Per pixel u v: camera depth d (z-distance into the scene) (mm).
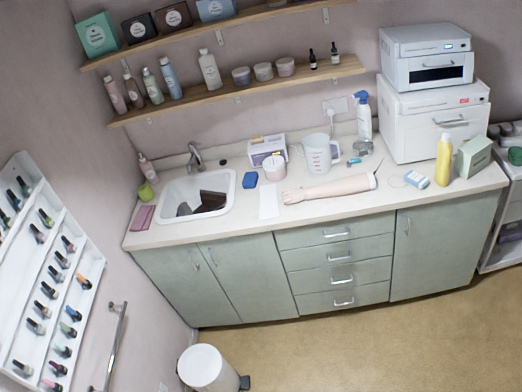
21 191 875
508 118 1589
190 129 1623
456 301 1773
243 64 1419
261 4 1244
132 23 1171
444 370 1500
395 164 1414
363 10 1266
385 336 1739
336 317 1899
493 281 1788
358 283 1638
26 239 864
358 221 1344
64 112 1142
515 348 1444
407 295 1747
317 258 1492
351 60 1335
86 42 1197
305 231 1373
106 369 1090
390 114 1332
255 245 1423
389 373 1577
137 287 1467
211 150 1685
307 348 1794
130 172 1601
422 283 1676
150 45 1178
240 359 1819
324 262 1513
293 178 1487
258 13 1125
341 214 1286
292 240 1408
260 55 1395
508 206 1416
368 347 1716
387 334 1745
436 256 1525
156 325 1553
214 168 1668
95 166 1313
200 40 1341
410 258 1523
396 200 1264
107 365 1103
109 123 1396
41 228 940
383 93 1372
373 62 1417
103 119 1418
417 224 1369
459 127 1267
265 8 1169
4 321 700
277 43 1362
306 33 1335
